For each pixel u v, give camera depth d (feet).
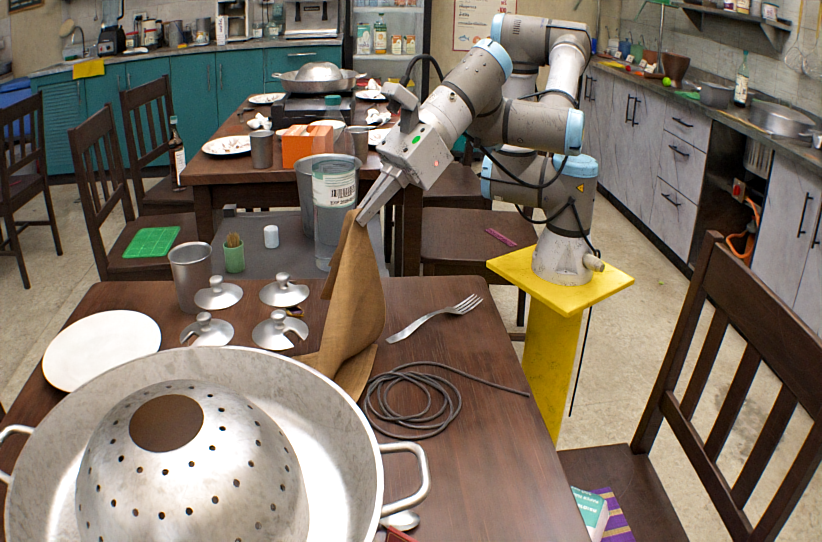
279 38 12.540
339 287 2.226
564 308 3.073
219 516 0.989
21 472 1.065
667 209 9.246
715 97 7.723
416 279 3.161
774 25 7.397
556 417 3.758
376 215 4.609
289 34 11.951
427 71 12.234
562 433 5.690
